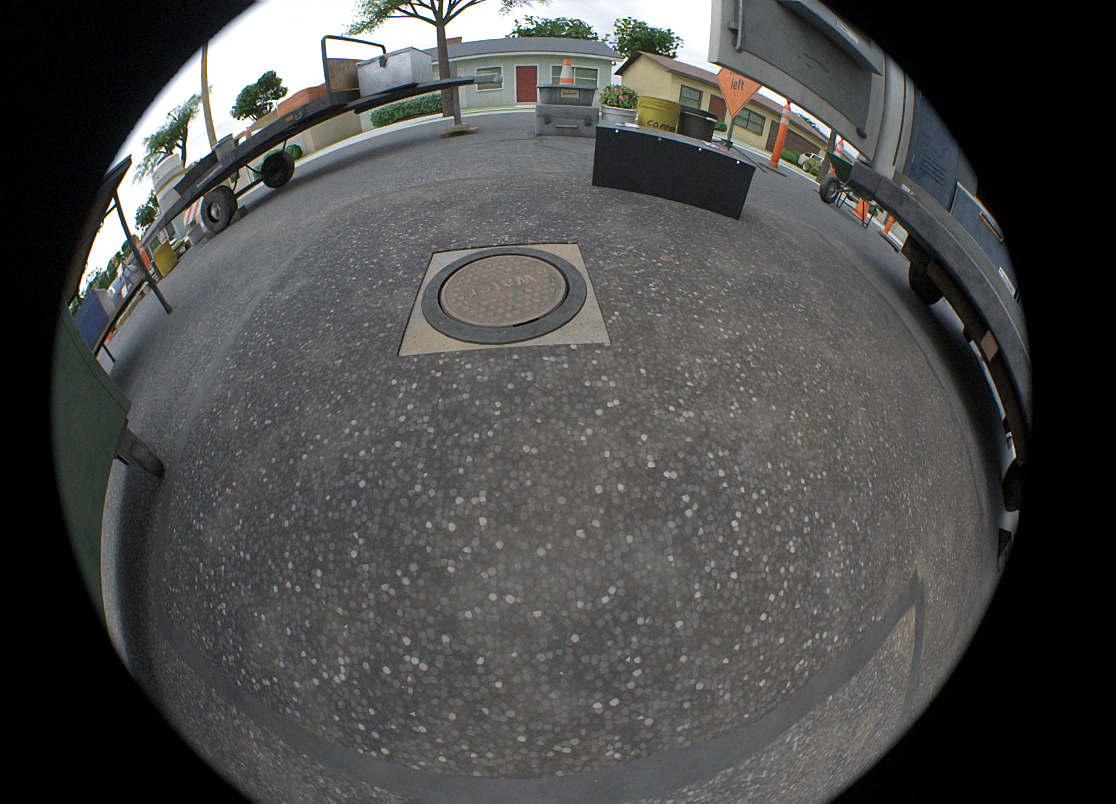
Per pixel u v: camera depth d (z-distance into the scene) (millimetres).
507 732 138
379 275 453
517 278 432
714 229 592
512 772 112
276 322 403
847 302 483
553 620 196
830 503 230
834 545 203
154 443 249
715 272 466
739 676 150
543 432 288
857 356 369
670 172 622
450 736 131
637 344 354
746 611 185
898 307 570
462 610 198
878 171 423
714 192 625
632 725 138
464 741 130
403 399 308
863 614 144
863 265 726
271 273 526
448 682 162
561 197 645
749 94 1221
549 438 284
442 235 526
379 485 255
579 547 229
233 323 422
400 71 982
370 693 145
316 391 315
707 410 302
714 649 170
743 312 403
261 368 341
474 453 275
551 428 290
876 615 135
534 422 294
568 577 215
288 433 281
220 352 371
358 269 473
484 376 325
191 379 337
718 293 427
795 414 298
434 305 398
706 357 345
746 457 269
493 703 154
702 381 324
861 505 221
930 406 304
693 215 634
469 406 304
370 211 671
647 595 204
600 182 703
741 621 180
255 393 315
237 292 504
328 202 836
